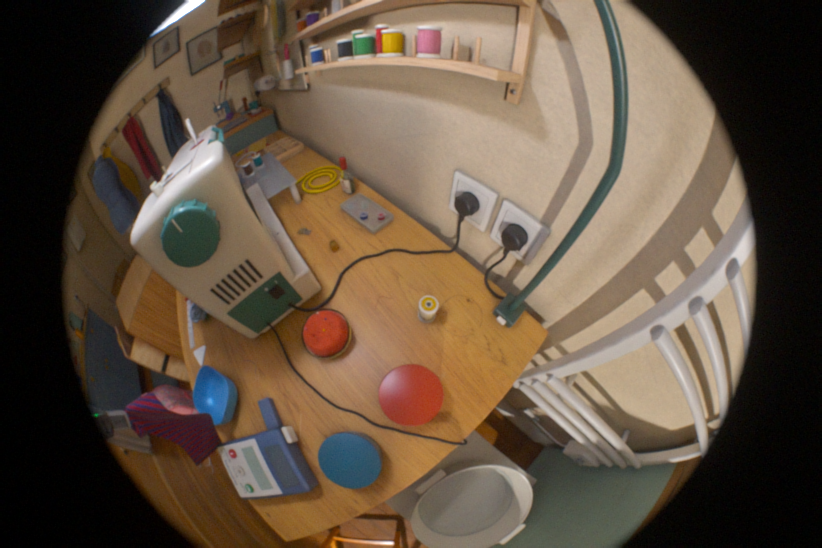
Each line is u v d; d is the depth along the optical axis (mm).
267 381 293
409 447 251
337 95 423
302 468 199
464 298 384
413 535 490
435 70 225
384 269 418
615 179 118
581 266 247
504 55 148
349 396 292
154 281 524
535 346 330
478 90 209
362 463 205
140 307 428
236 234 199
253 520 377
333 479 187
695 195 59
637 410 211
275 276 283
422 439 258
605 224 187
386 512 583
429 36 143
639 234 150
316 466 223
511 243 297
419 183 429
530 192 255
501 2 80
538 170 225
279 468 182
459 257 433
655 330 117
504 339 341
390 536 484
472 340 342
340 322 324
